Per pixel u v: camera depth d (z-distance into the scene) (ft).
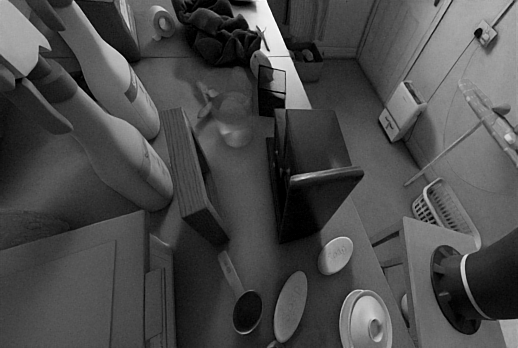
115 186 0.790
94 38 0.831
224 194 1.216
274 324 0.945
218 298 0.981
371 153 6.200
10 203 0.861
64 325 0.555
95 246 0.653
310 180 0.623
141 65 1.398
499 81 4.364
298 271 1.088
